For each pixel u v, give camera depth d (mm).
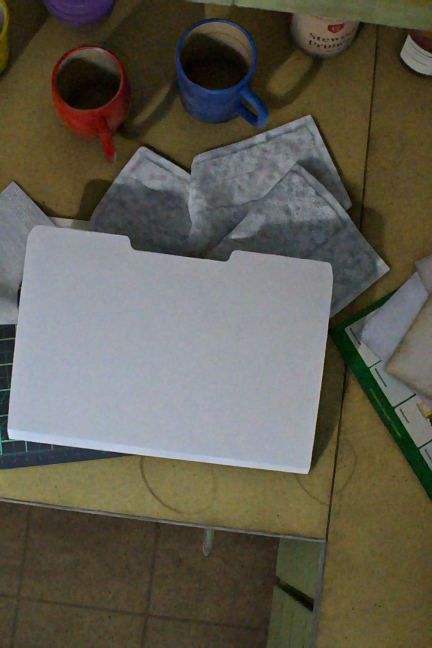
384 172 1152
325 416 1107
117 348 1069
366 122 1162
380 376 1111
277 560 1838
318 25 1101
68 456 1096
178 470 1097
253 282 1064
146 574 1957
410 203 1147
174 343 1066
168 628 1941
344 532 1087
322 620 1072
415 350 1112
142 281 1068
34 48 1174
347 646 1067
